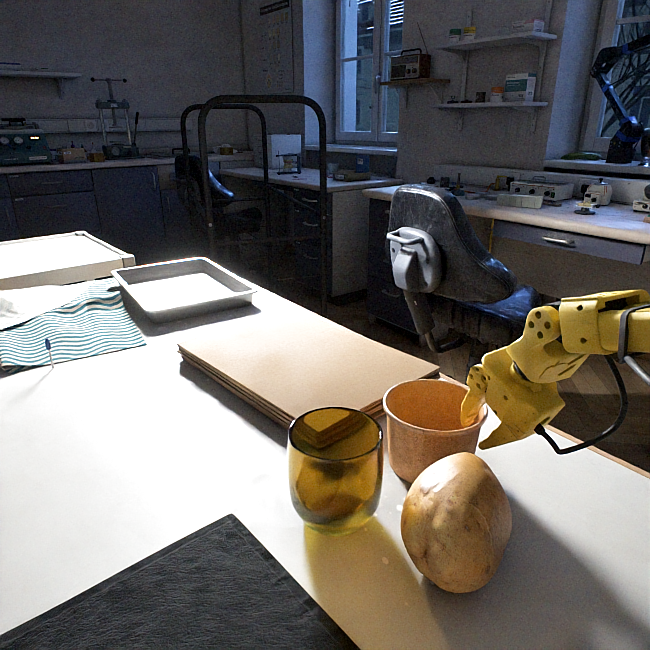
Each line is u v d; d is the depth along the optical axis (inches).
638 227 70.88
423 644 13.04
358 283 137.44
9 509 17.65
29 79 150.26
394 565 15.38
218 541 16.07
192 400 24.52
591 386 94.53
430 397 20.89
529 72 102.81
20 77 148.81
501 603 14.13
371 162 156.78
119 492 18.45
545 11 97.00
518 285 75.15
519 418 15.64
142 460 20.20
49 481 19.02
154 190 156.31
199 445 21.12
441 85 119.57
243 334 29.34
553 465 19.77
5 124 140.58
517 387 15.54
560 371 15.26
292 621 13.48
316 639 13.01
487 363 16.01
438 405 20.91
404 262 60.99
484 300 58.04
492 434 17.38
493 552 13.49
